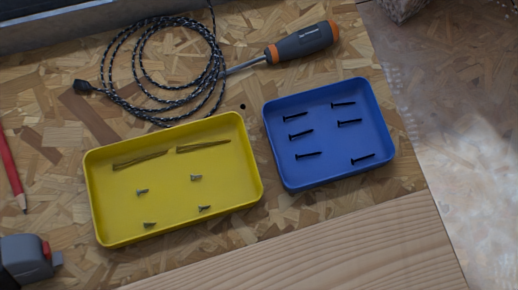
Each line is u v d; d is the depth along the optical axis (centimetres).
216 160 81.3
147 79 85.5
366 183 81.9
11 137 80.7
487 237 168.3
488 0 199.9
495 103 185.0
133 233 76.7
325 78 87.7
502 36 194.7
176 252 76.5
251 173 80.4
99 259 75.4
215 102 84.9
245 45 88.9
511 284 163.7
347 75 88.2
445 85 186.1
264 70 87.5
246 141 80.7
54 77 84.6
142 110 82.9
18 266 68.8
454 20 195.7
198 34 89.0
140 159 80.1
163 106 84.1
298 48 86.5
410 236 74.6
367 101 85.8
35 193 78.0
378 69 89.0
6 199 77.4
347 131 84.4
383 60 187.9
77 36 86.9
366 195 81.3
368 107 85.7
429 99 183.8
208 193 79.5
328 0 93.0
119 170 79.8
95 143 81.3
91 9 83.8
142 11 87.2
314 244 73.4
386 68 186.9
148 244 76.6
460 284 72.8
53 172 79.3
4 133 80.8
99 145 81.2
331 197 80.8
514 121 183.1
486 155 178.0
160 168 80.3
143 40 87.9
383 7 194.5
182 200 78.8
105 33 87.9
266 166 81.8
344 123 84.3
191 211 78.4
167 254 76.3
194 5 89.7
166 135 80.6
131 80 85.3
